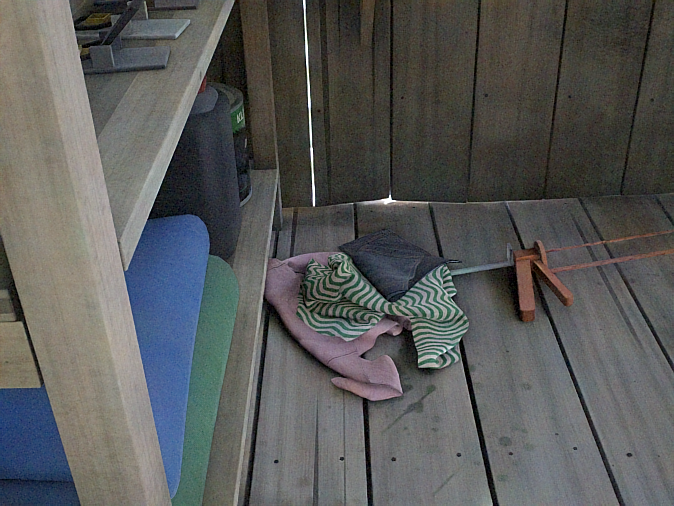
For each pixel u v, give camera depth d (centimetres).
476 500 86.9
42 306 35.5
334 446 94.4
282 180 140.3
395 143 136.5
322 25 125.8
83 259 34.2
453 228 136.7
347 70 129.7
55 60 30.2
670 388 101.0
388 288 113.7
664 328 111.4
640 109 133.4
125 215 40.4
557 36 126.8
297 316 112.4
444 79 130.5
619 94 132.0
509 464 91.0
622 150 137.4
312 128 135.1
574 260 127.1
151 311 72.7
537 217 139.1
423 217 140.4
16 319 35.9
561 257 127.9
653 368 104.3
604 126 135.1
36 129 31.0
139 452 40.8
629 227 135.2
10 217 33.1
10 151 31.5
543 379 103.2
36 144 31.3
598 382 102.4
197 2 74.7
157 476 44.4
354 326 110.1
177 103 53.5
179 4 74.0
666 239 131.6
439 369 105.7
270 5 124.1
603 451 92.5
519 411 98.3
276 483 89.8
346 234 136.2
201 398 74.8
